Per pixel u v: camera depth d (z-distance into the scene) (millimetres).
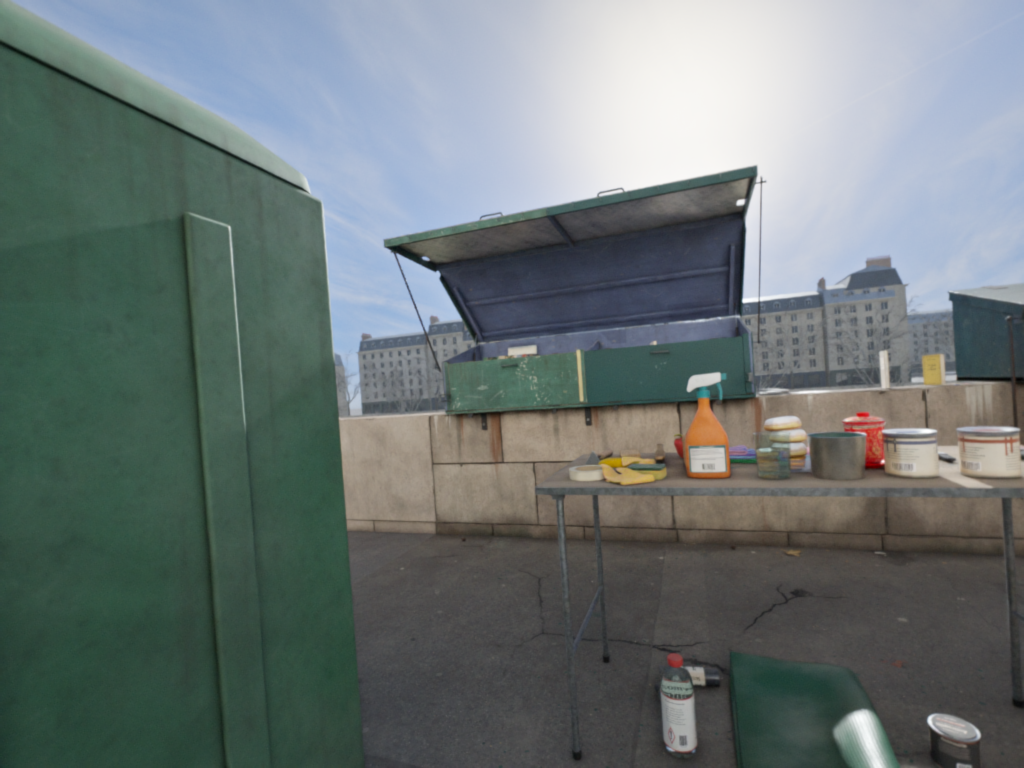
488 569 2811
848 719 1342
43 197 530
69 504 535
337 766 887
